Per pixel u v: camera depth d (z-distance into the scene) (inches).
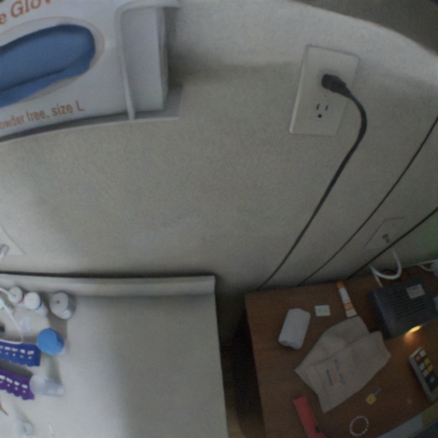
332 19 7.26
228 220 16.22
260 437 17.78
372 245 20.86
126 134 10.71
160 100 6.80
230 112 10.48
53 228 15.13
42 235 15.59
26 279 18.38
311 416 14.43
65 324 18.52
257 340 20.34
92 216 14.65
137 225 15.74
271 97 10.03
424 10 5.92
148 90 6.50
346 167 13.51
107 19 4.69
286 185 14.27
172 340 18.68
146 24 5.03
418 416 27.02
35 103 5.94
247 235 17.72
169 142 11.36
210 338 18.99
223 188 14.01
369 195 15.65
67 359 16.31
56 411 12.79
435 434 10.33
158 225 15.94
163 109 7.05
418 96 9.74
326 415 15.16
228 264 20.68
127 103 6.29
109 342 18.00
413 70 8.62
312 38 7.97
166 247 17.94
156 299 21.23
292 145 12.11
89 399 14.27
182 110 10.17
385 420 13.72
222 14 7.19
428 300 20.59
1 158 10.21
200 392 15.79
